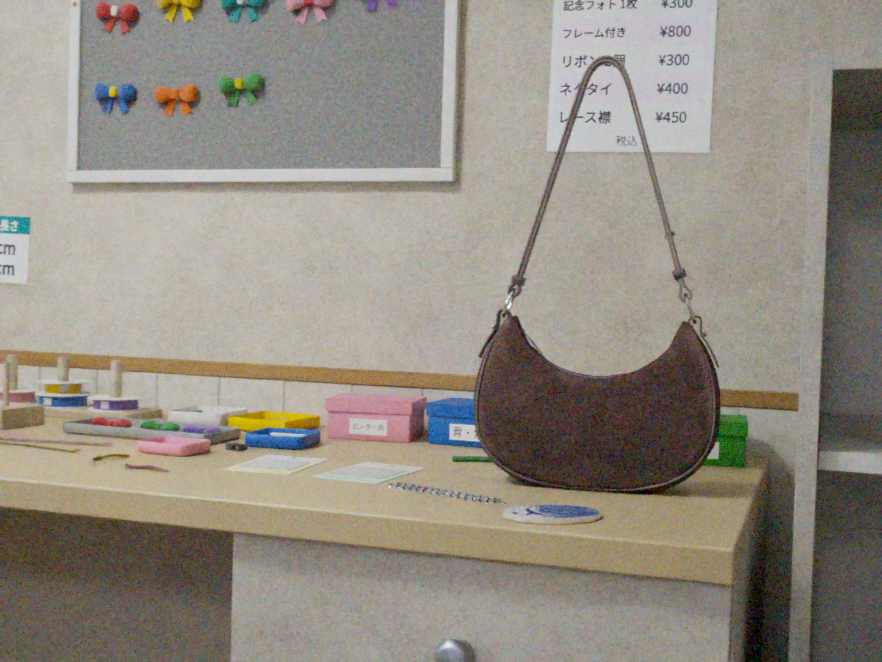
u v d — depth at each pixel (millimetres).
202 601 1666
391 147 1577
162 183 1706
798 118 1413
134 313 1726
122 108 1711
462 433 1445
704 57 1447
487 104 1541
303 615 1038
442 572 994
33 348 1787
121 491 1080
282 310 1647
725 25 1439
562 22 1504
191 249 1692
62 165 1762
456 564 990
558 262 1515
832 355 1396
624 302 1488
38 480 1114
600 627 951
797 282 1418
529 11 1519
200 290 1689
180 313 1701
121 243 1731
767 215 1428
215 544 1657
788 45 1415
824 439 1131
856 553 1392
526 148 1525
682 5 1454
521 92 1526
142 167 1706
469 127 1550
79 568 1734
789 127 1417
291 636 1043
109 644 1720
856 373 1387
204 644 1667
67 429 1456
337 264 1617
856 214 1383
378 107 1582
